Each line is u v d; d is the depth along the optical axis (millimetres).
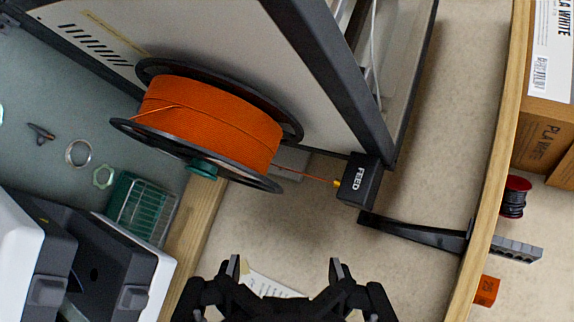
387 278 541
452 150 558
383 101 456
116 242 414
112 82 508
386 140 375
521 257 346
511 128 321
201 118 308
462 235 378
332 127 360
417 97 613
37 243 284
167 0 217
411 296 516
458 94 581
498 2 596
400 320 511
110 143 564
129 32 292
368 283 247
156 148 419
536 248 304
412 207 559
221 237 693
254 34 228
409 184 573
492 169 319
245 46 250
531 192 484
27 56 406
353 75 261
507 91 333
